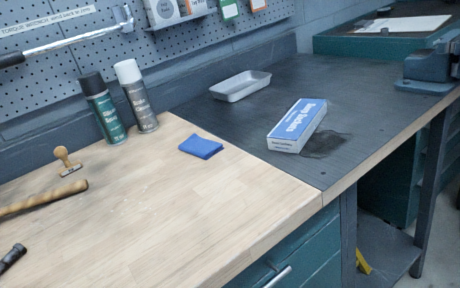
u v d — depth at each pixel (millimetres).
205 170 641
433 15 1146
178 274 420
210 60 1078
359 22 1228
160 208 561
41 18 738
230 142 724
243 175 594
